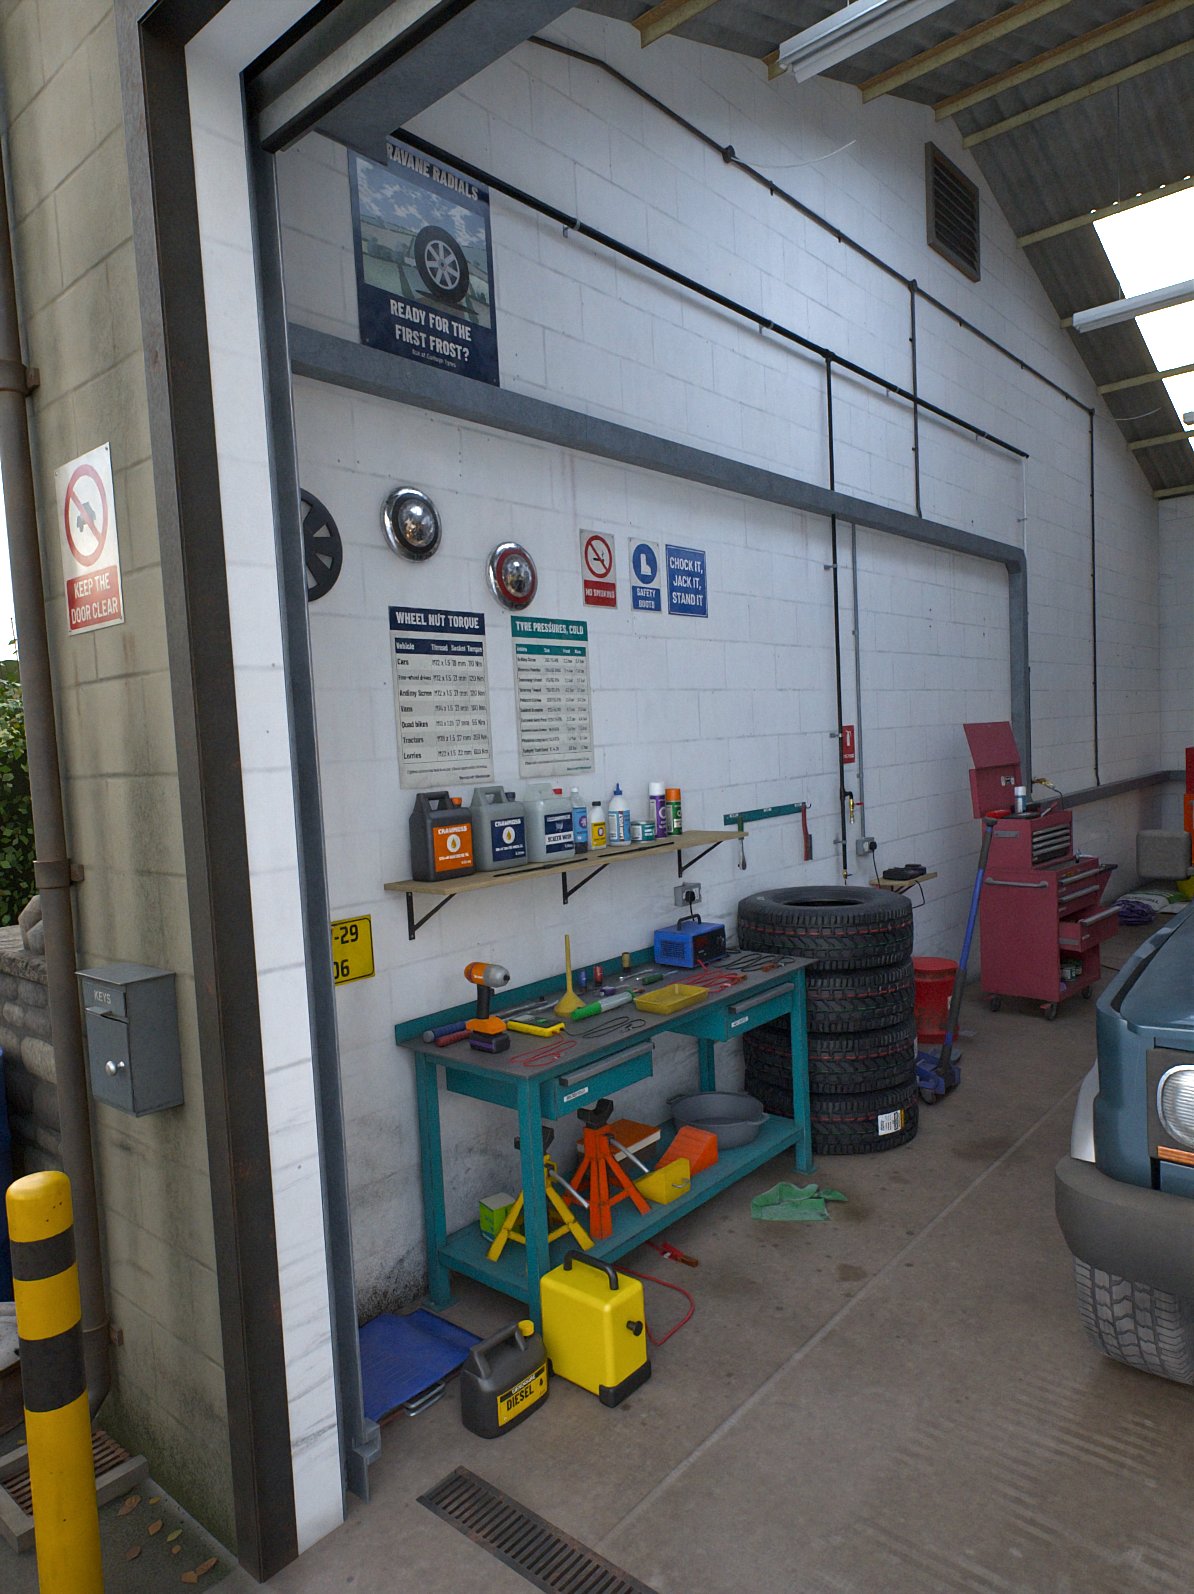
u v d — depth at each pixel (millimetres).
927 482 6446
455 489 3495
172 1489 2548
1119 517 9803
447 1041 3239
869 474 5840
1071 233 7526
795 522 5219
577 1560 2306
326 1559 2336
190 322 2127
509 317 3682
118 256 2193
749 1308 3249
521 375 3730
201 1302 2363
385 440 3272
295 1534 2340
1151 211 7215
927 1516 2371
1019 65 6069
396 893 3318
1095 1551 2252
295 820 2331
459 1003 3526
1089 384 9026
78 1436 2083
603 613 4087
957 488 6811
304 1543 2363
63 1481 2063
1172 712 11031
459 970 3525
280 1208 2306
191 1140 2328
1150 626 10743
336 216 3128
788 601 5174
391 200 3278
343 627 3156
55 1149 3424
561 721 3900
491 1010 3619
